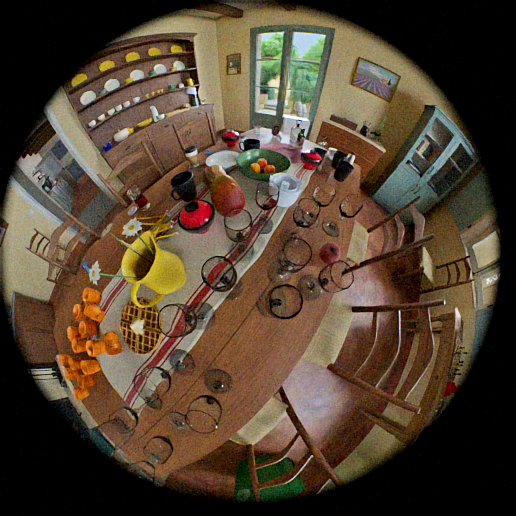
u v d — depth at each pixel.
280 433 0.506
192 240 0.404
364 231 0.811
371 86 0.501
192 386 0.229
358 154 1.219
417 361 0.138
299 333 0.295
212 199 0.362
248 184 0.517
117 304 0.305
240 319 0.312
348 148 1.252
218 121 2.227
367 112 0.859
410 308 0.268
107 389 0.162
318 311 0.317
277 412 0.372
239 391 0.230
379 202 1.569
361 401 0.553
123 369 0.216
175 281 0.287
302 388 0.714
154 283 0.239
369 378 0.658
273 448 0.411
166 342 0.275
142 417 0.147
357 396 0.592
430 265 0.675
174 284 0.287
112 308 0.297
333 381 0.712
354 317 0.946
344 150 1.313
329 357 0.489
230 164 0.523
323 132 1.298
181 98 1.268
